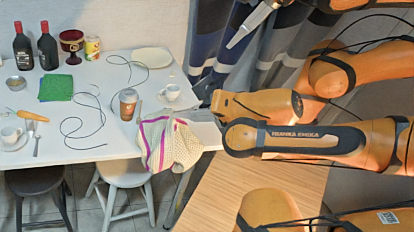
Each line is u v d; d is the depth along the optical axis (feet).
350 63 2.726
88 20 4.556
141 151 3.348
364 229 1.396
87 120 3.771
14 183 4.295
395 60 2.639
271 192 1.821
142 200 5.762
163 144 3.261
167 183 6.017
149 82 4.300
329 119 5.218
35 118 3.757
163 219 5.462
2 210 5.722
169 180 6.067
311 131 1.862
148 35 4.837
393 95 4.222
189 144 3.345
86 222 5.481
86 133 3.607
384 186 4.460
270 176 3.457
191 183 5.995
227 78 5.655
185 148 3.229
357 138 1.718
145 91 4.153
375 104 4.474
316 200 3.213
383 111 4.373
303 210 3.135
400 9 3.985
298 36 4.803
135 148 3.408
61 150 3.428
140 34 4.811
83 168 6.369
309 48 4.881
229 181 3.430
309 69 3.070
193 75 5.109
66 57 4.874
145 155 3.368
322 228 5.220
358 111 4.739
